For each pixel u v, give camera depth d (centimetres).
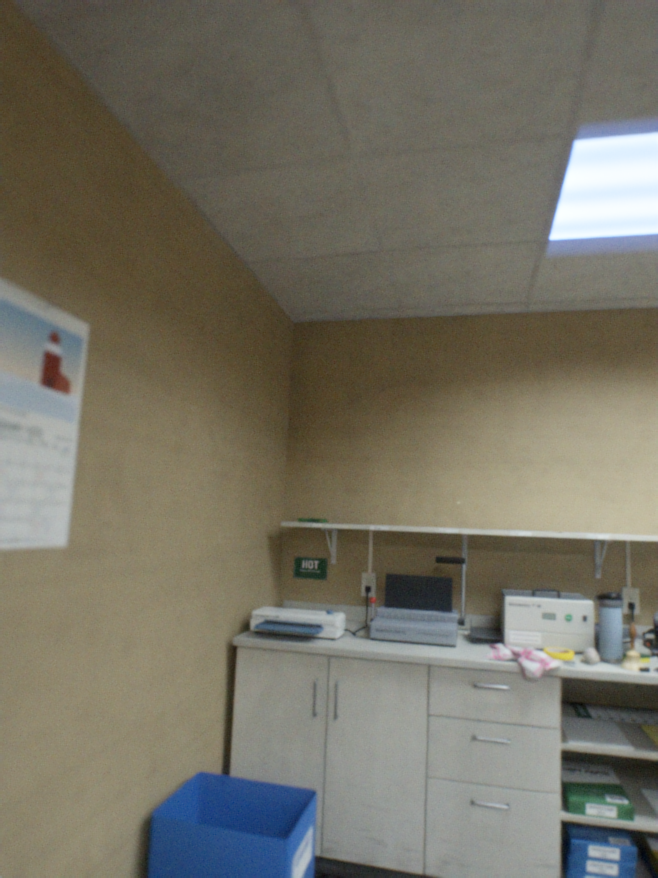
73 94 137.1
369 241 218.9
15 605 121.1
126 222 159.7
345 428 295.7
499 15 118.1
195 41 128.2
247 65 134.8
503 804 196.9
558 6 115.1
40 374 127.9
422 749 206.0
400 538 280.6
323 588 285.8
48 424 130.5
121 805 158.0
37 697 127.2
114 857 154.4
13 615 120.5
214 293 215.3
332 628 229.4
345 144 162.1
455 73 134.6
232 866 158.2
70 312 137.7
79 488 141.4
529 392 276.6
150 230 171.8
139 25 124.2
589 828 202.6
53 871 131.1
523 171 171.1
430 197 187.4
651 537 230.1
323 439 297.6
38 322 127.1
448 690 207.0
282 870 155.1
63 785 135.1
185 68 136.3
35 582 126.9
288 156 168.9
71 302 138.0
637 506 257.6
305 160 170.5
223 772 224.6
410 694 209.9
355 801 208.6
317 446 297.8
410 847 201.8
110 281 153.0
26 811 123.3
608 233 203.6
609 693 247.3
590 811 194.6
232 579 233.2
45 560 129.9
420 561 276.6
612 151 159.0
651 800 205.5
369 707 212.6
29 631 125.0
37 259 126.7
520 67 131.7
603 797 198.3
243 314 242.8
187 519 195.9
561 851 208.9
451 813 200.4
